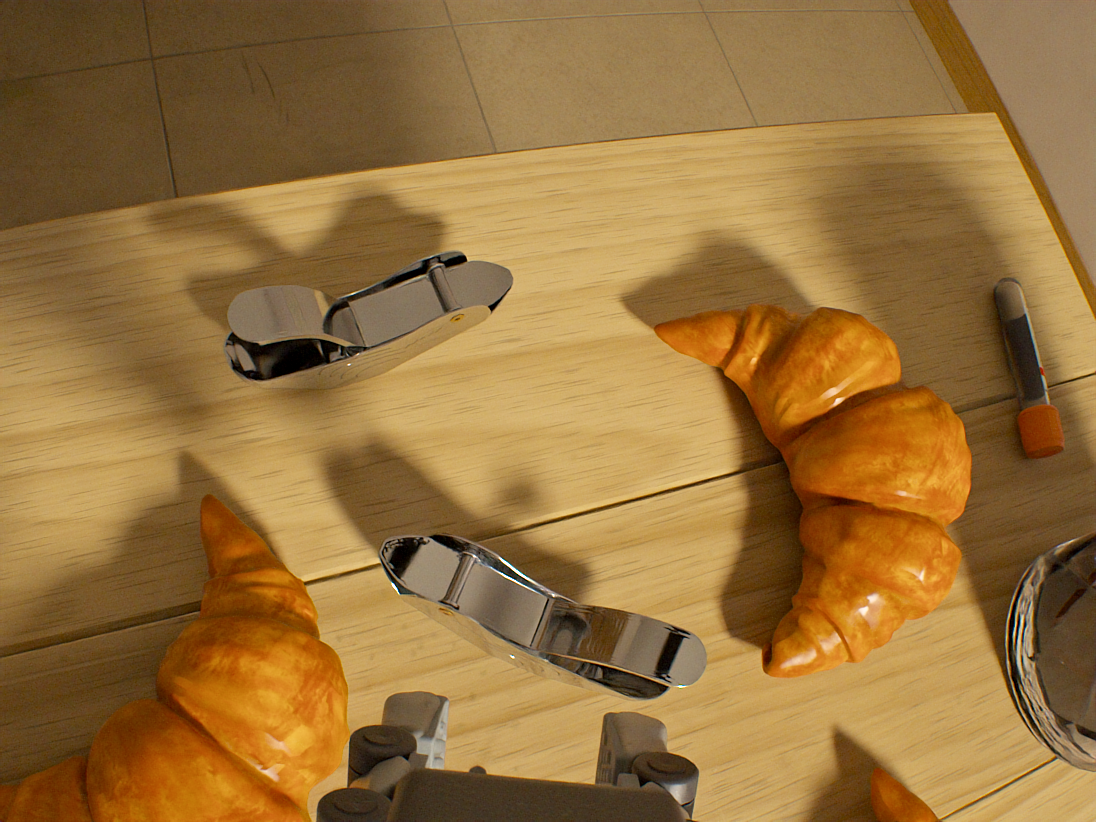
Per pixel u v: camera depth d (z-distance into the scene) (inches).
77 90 49.52
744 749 12.40
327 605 11.62
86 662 10.64
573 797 4.05
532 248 13.94
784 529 13.58
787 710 12.73
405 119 54.26
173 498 11.52
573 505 12.86
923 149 16.82
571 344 13.61
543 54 58.40
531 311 13.61
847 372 12.48
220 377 12.14
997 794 13.15
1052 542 14.82
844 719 12.90
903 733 13.07
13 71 48.85
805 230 15.41
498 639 10.98
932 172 16.69
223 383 12.13
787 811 12.28
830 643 12.12
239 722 9.21
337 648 11.48
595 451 13.19
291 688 9.48
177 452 11.70
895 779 12.17
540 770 11.65
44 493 11.10
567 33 59.48
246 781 9.06
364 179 13.59
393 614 11.79
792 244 15.24
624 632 10.62
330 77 53.89
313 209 13.23
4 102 48.15
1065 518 15.05
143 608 11.02
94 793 8.62
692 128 59.56
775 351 12.99
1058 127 60.77
